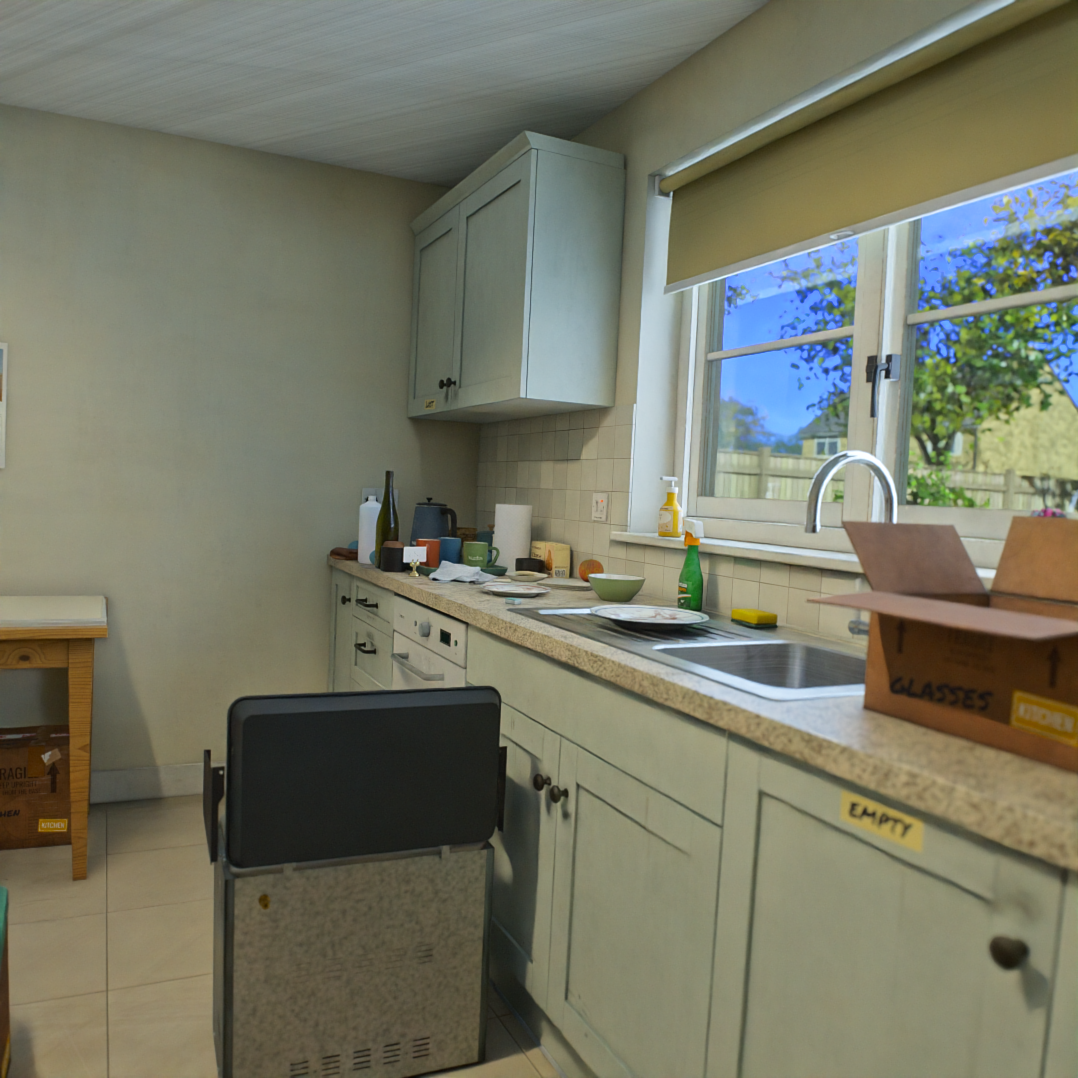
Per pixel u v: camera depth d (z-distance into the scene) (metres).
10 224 2.891
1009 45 1.582
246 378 3.260
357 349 3.433
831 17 1.905
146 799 3.193
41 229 2.933
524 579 2.724
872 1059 1.006
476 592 2.385
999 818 0.841
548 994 1.729
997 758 0.991
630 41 2.321
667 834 1.377
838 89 1.918
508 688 1.928
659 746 1.402
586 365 2.656
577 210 2.608
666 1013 1.381
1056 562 1.235
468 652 2.142
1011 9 1.529
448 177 3.431
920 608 1.052
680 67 2.424
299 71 2.575
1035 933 0.823
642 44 2.333
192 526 3.213
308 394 3.363
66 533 3.033
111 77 2.646
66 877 2.535
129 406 3.093
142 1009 1.921
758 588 2.087
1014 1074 0.836
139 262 3.074
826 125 2.004
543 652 1.733
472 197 2.943
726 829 1.247
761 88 2.115
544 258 2.572
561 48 2.377
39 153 2.913
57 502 3.014
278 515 3.346
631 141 2.651
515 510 2.947
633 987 1.468
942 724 1.095
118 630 3.127
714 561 2.241
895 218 1.805
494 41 2.355
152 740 3.202
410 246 3.496
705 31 2.248
